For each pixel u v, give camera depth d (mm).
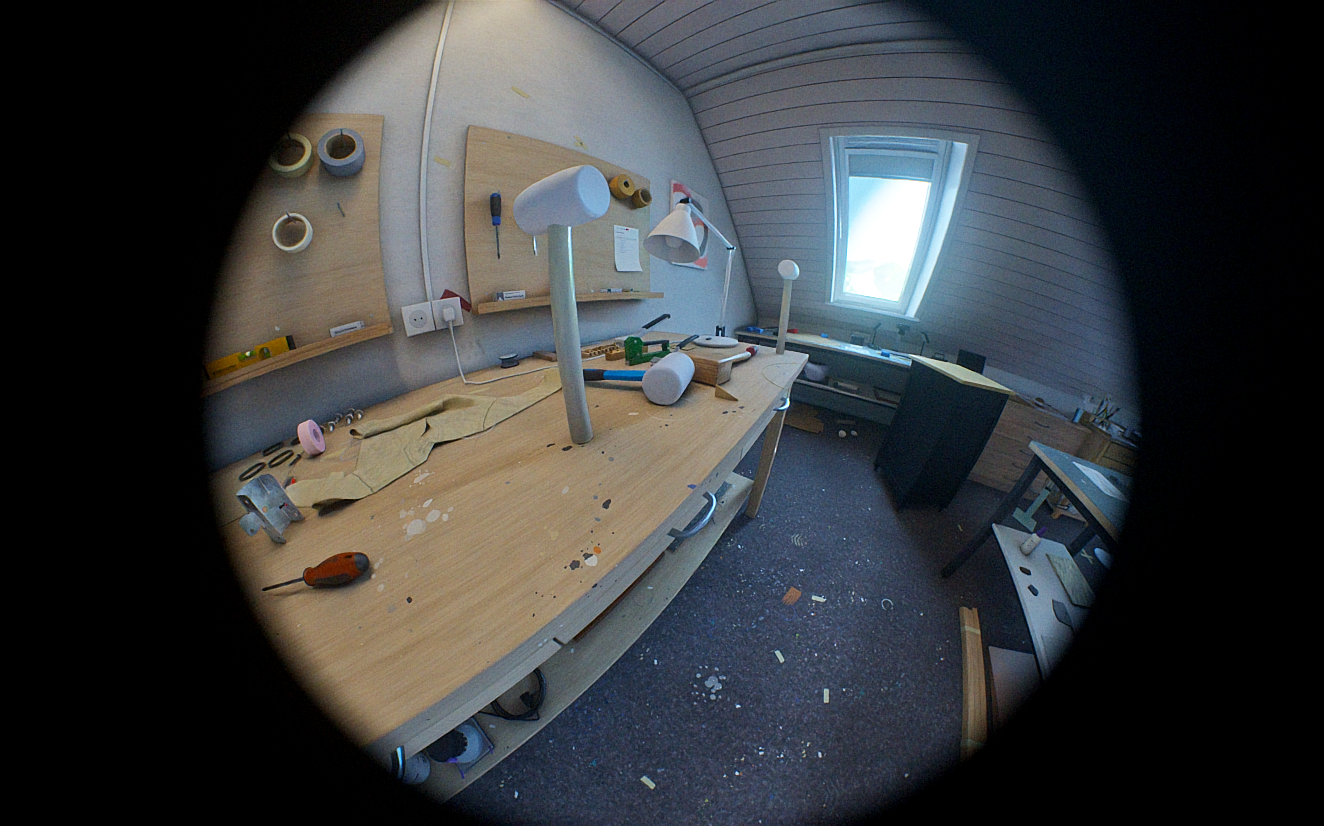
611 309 1056
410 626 83
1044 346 711
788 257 1751
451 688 61
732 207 1566
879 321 1764
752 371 642
